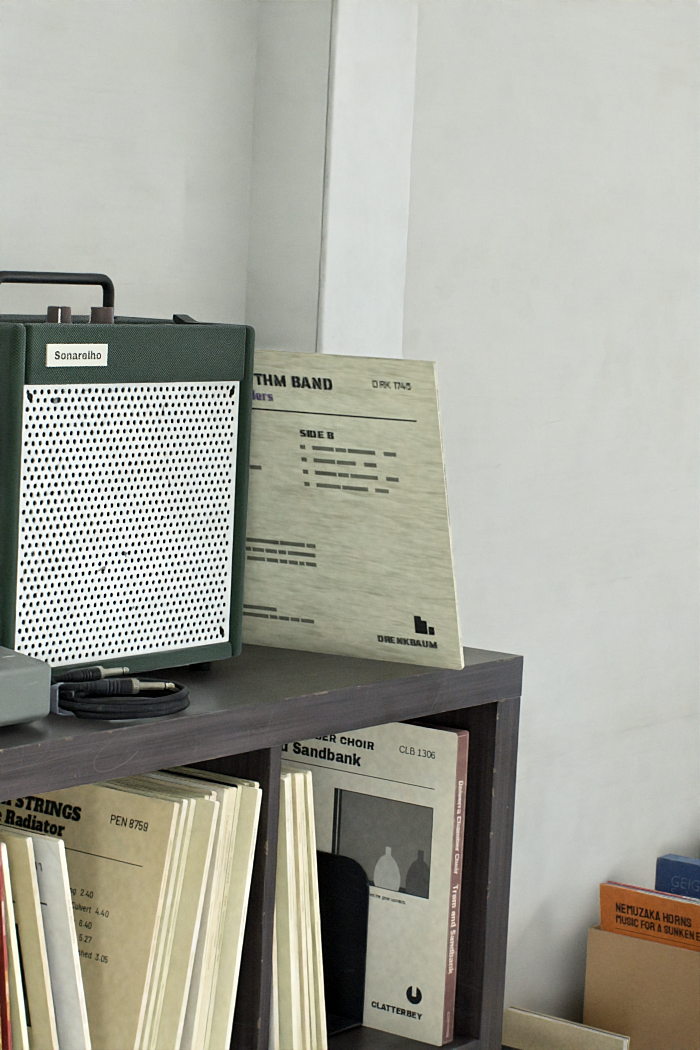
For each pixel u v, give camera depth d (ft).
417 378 7.591
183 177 8.820
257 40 9.058
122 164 8.565
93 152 8.446
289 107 8.987
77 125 8.372
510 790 8.343
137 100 8.592
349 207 9.006
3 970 6.564
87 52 8.375
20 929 6.689
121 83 8.521
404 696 7.799
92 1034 7.124
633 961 11.148
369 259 9.131
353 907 8.417
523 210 10.543
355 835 8.416
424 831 8.245
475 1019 8.355
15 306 8.227
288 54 8.977
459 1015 8.393
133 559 7.366
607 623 11.425
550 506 10.942
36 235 8.271
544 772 11.122
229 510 7.692
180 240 8.840
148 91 8.632
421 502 7.765
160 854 7.071
